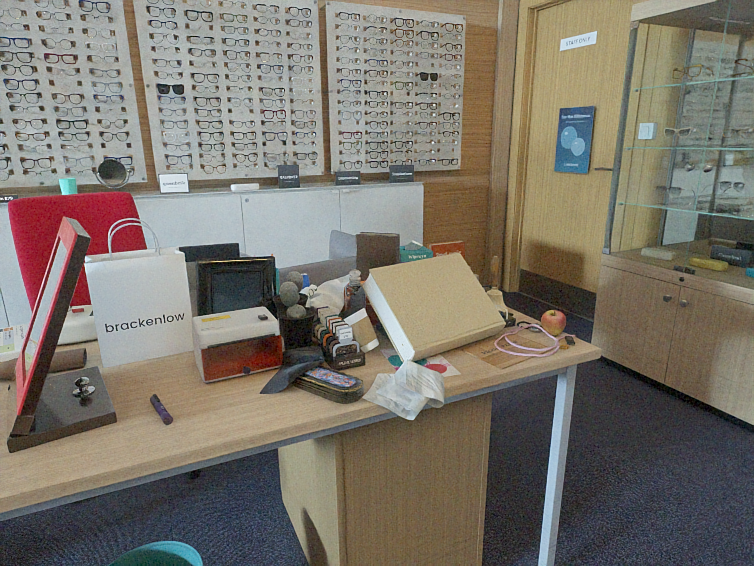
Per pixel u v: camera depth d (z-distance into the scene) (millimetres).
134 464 780
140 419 906
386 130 3292
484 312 1224
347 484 1121
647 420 2219
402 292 1157
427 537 1274
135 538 1589
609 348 2680
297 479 1471
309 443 1281
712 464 1918
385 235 1523
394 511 1202
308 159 3121
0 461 791
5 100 2418
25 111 2462
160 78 2619
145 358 1153
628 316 2546
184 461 814
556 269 3673
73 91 2523
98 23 2496
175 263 1135
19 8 2354
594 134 3217
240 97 2862
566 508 1698
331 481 1138
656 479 1837
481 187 3873
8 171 2591
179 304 1160
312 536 1389
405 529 1233
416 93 3444
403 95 3280
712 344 2175
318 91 3034
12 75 2405
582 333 3209
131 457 797
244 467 1928
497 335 1274
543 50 3513
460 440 1236
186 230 2750
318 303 1325
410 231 3356
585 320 3436
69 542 1576
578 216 3422
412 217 3335
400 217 3296
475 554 1371
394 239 1517
